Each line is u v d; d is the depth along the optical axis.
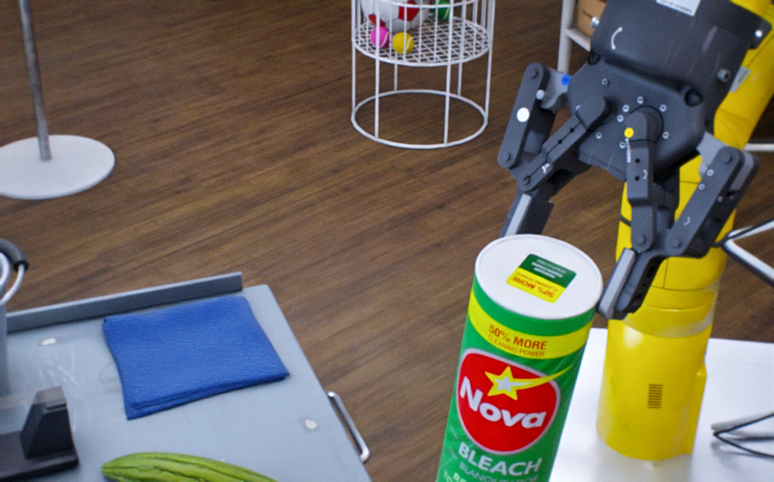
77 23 4.472
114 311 1.303
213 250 3.078
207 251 3.074
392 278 2.974
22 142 3.570
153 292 1.308
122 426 1.141
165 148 3.581
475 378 0.644
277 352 1.247
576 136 0.623
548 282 0.622
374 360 2.679
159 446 1.117
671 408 1.101
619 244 1.042
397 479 2.344
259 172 3.455
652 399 1.095
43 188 3.322
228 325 1.274
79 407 1.165
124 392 1.184
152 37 4.359
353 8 3.631
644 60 0.581
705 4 0.572
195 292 1.327
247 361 1.221
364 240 3.132
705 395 1.219
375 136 3.633
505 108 3.862
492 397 0.641
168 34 4.387
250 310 1.297
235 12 4.595
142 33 4.392
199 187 3.372
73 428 1.138
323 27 4.469
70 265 3.007
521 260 0.635
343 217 3.235
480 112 3.832
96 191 3.343
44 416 1.060
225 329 1.270
